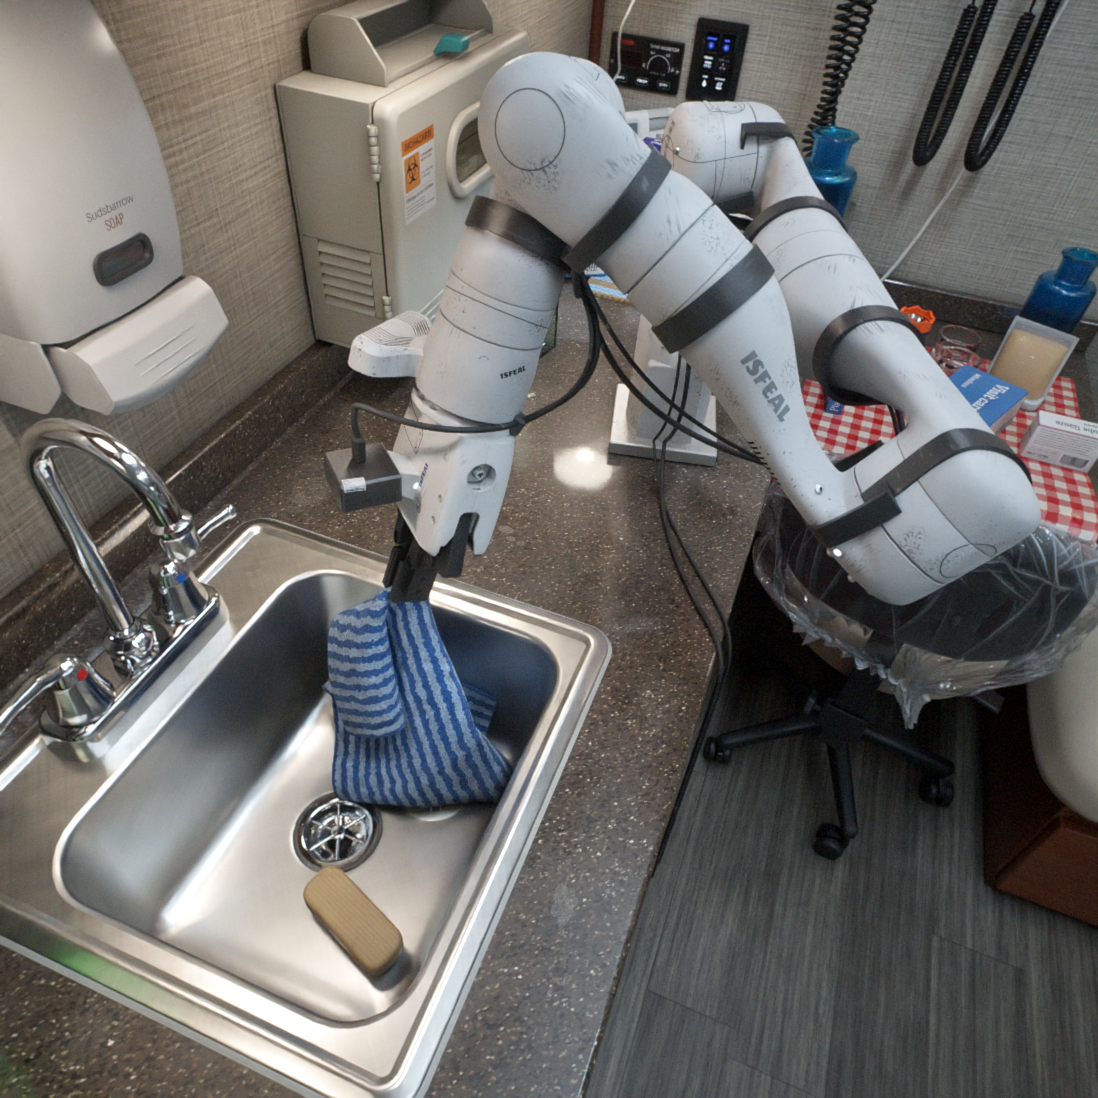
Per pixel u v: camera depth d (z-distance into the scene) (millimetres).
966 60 1270
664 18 1434
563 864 576
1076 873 1392
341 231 830
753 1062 1303
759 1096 1271
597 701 677
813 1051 1320
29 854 557
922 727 1783
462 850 728
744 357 458
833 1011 1364
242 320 811
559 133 415
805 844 1571
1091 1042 1360
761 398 469
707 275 444
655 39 1454
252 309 821
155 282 562
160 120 650
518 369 512
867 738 1627
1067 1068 1330
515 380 516
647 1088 1269
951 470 452
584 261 458
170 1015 493
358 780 736
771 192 691
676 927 1444
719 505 867
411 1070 477
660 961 1401
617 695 682
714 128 700
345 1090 469
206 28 667
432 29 929
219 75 693
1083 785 1224
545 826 595
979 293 1533
